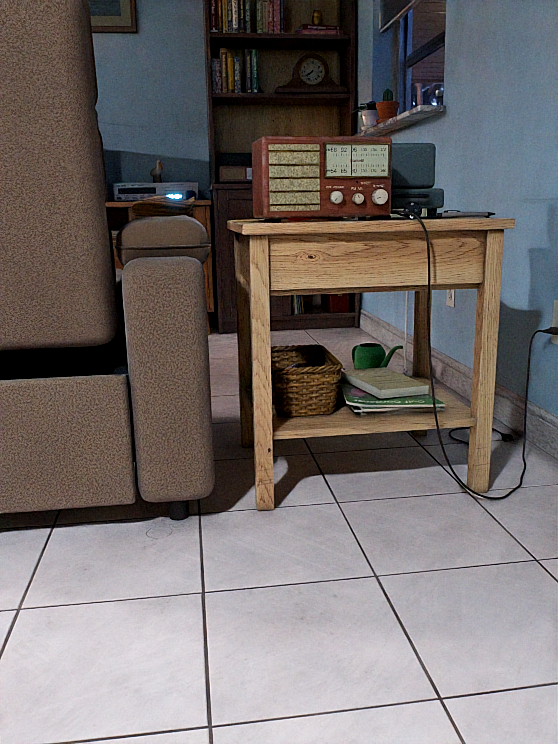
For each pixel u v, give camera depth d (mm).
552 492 1501
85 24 1059
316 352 1718
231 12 3301
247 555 1255
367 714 851
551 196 1682
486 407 1454
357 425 1444
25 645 1000
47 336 1262
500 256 1376
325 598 1111
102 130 3573
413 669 933
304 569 1202
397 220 1315
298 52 3598
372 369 1735
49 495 1288
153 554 1264
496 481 1568
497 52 1922
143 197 3368
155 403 1274
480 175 2081
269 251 1317
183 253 1277
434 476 1606
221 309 3480
